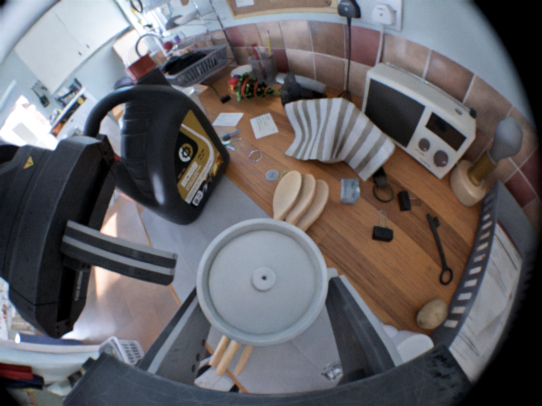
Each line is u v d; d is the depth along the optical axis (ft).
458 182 0.538
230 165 1.273
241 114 1.530
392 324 0.500
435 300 0.396
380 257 0.682
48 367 1.232
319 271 0.233
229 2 1.166
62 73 2.756
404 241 0.658
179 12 1.781
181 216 0.996
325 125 0.840
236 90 1.482
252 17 1.252
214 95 1.905
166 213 0.933
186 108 0.784
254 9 1.113
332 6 0.658
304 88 1.302
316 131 0.959
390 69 0.659
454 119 0.392
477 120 0.354
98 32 2.723
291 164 1.108
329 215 0.881
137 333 3.727
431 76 0.514
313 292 0.226
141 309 4.082
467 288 0.298
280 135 1.256
